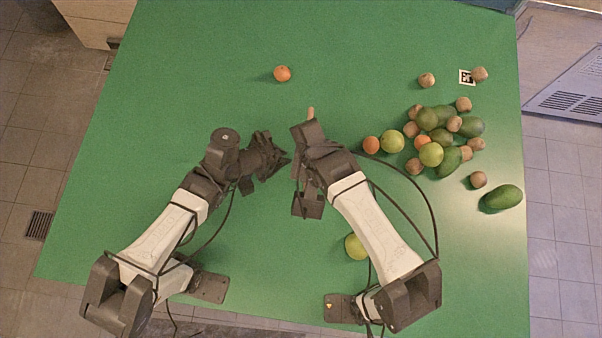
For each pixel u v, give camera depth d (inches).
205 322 68.43
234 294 37.70
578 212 80.41
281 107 45.01
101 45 79.73
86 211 39.43
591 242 78.34
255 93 45.40
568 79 72.42
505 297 39.33
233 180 35.25
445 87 47.50
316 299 38.06
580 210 80.60
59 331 66.22
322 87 46.29
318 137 27.29
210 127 43.55
